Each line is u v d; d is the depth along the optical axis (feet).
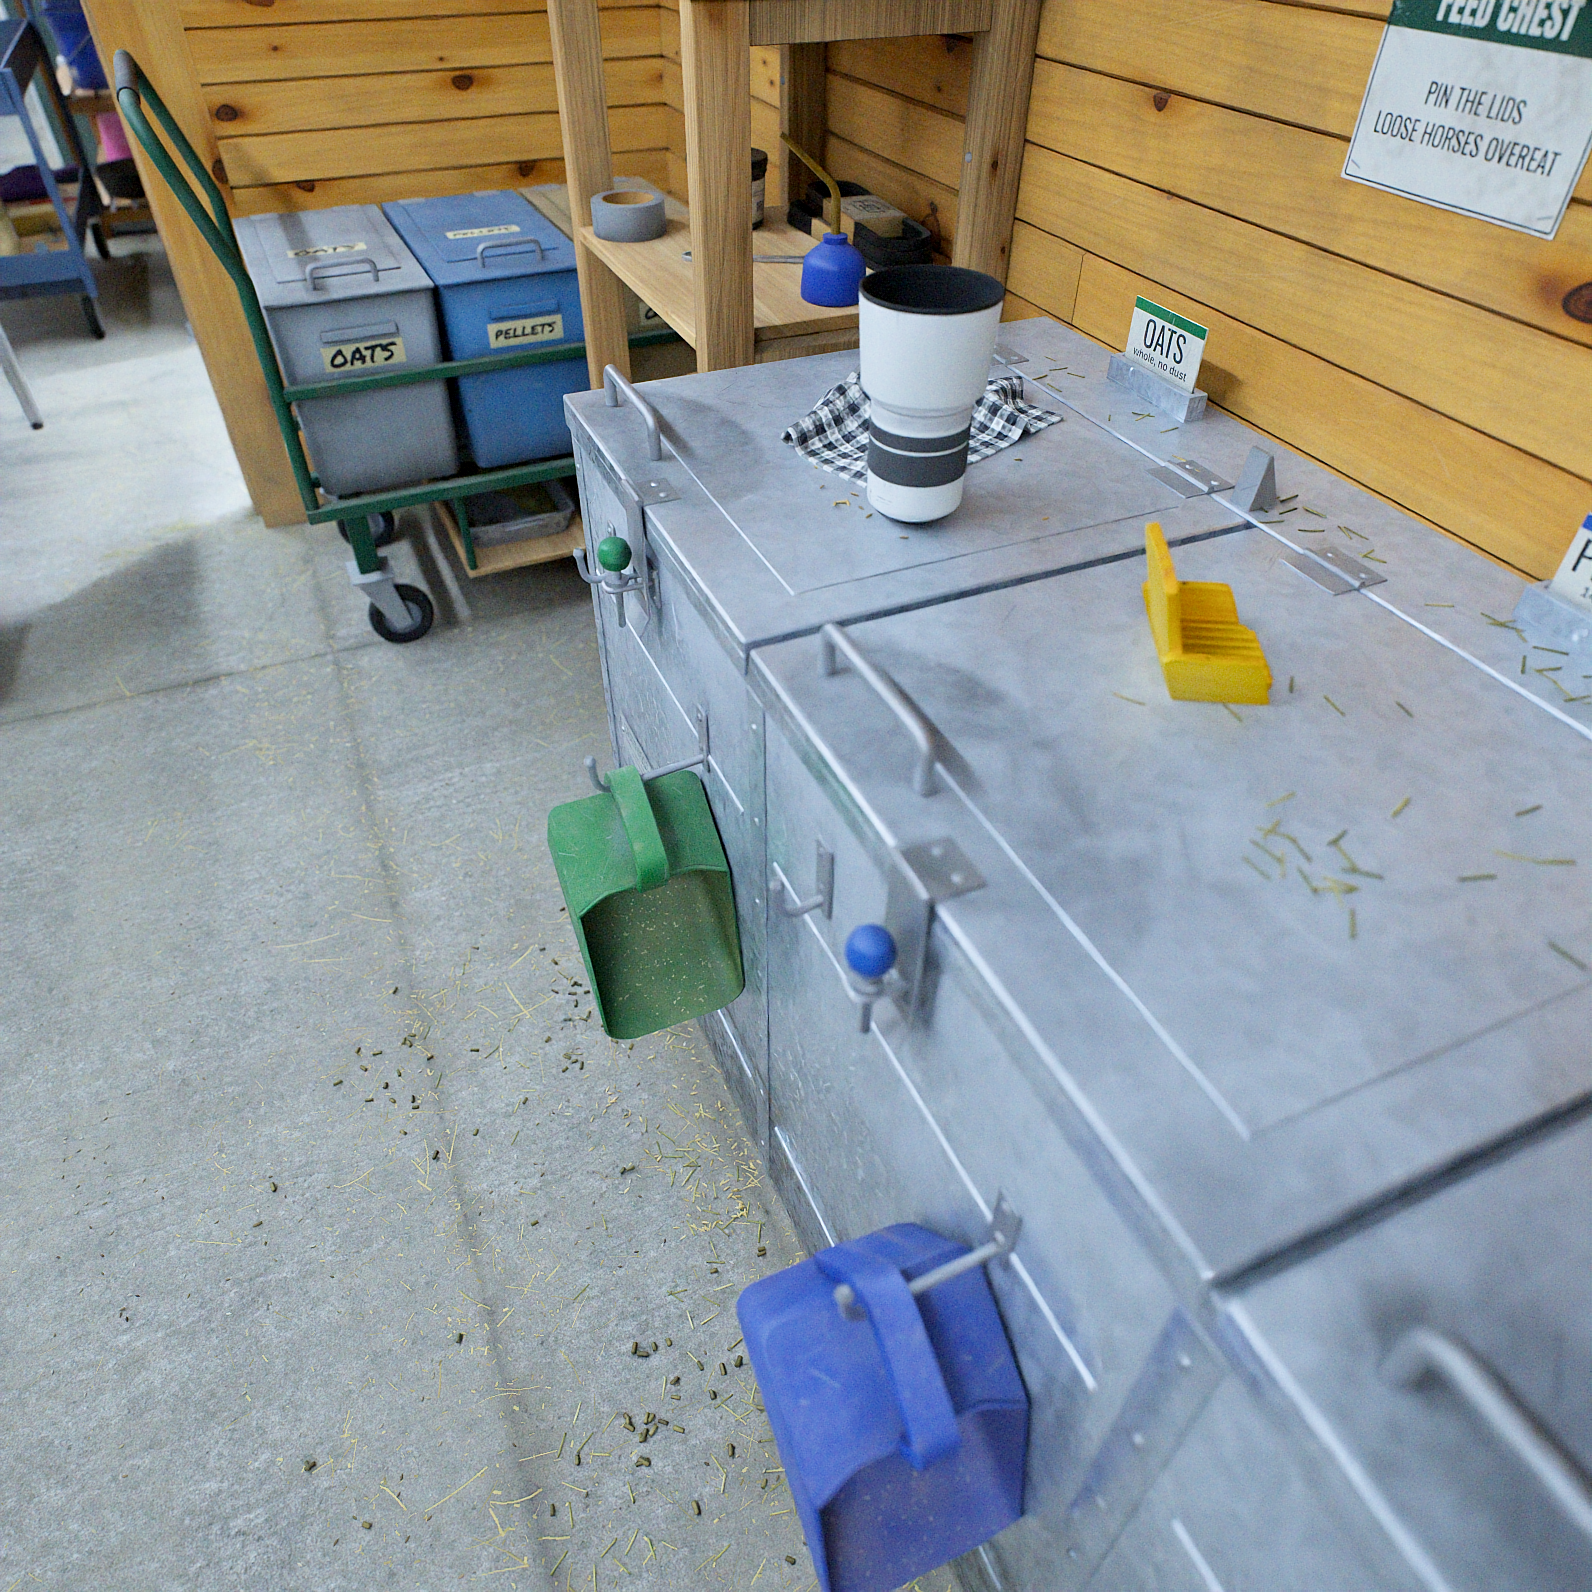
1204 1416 1.687
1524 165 2.710
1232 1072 1.766
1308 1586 1.547
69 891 5.655
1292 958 1.943
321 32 6.842
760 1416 3.813
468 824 6.043
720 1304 4.099
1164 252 3.873
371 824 6.040
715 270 4.207
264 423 8.063
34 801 6.169
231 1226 4.317
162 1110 4.702
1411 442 3.192
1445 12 2.785
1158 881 2.083
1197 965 1.931
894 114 5.202
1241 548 3.046
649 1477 3.671
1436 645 2.692
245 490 9.017
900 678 2.571
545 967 5.295
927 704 2.496
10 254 10.914
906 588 2.881
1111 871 2.102
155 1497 3.621
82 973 5.256
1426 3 2.823
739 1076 4.268
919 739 2.196
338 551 8.277
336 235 6.578
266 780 6.312
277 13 6.704
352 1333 4.015
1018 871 2.108
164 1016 5.070
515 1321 4.050
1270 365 3.581
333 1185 4.448
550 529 7.423
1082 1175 1.847
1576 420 2.760
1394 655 2.650
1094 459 3.454
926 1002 2.250
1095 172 4.085
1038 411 3.711
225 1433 3.765
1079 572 2.946
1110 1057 1.792
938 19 3.987
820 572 2.930
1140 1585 2.071
